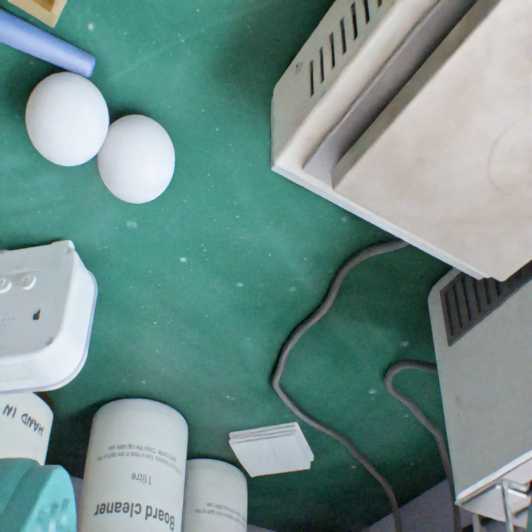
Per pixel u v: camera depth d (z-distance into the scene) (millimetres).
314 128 338
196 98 404
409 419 648
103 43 380
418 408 631
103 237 486
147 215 470
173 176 446
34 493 84
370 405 632
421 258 496
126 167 387
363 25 313
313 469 720
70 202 463
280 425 656
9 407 582
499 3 266
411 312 538
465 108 299
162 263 504
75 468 726
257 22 370
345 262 495
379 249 460
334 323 549
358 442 680
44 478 86
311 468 718
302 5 363
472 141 311
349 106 329
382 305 533
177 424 632
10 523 79
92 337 567
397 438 673
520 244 356
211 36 376
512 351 413
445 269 503
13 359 438
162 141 395
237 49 382
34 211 469
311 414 645
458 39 280
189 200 460
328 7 364
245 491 716
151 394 625
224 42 379
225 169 441
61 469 91
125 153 386
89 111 373
